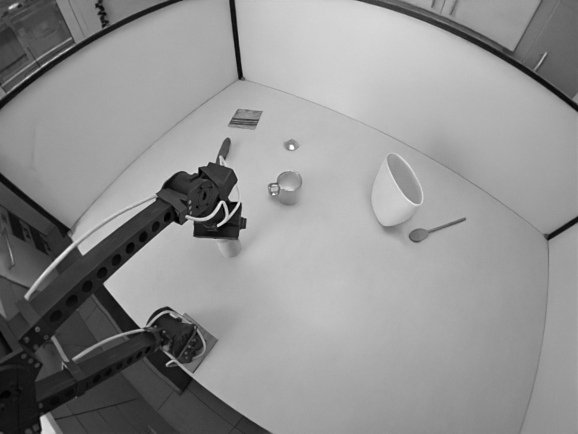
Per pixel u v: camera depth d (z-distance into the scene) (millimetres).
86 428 540
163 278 696
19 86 363
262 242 769
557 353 462
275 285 702
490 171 821
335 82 982
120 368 302
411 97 830
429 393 529
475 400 496
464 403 497
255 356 598
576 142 472
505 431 420
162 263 721
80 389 209
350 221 813
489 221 826
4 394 96
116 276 686
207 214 443
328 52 877
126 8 1305
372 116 1015
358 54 815
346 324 647
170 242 758
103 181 836
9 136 407
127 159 903
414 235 785
